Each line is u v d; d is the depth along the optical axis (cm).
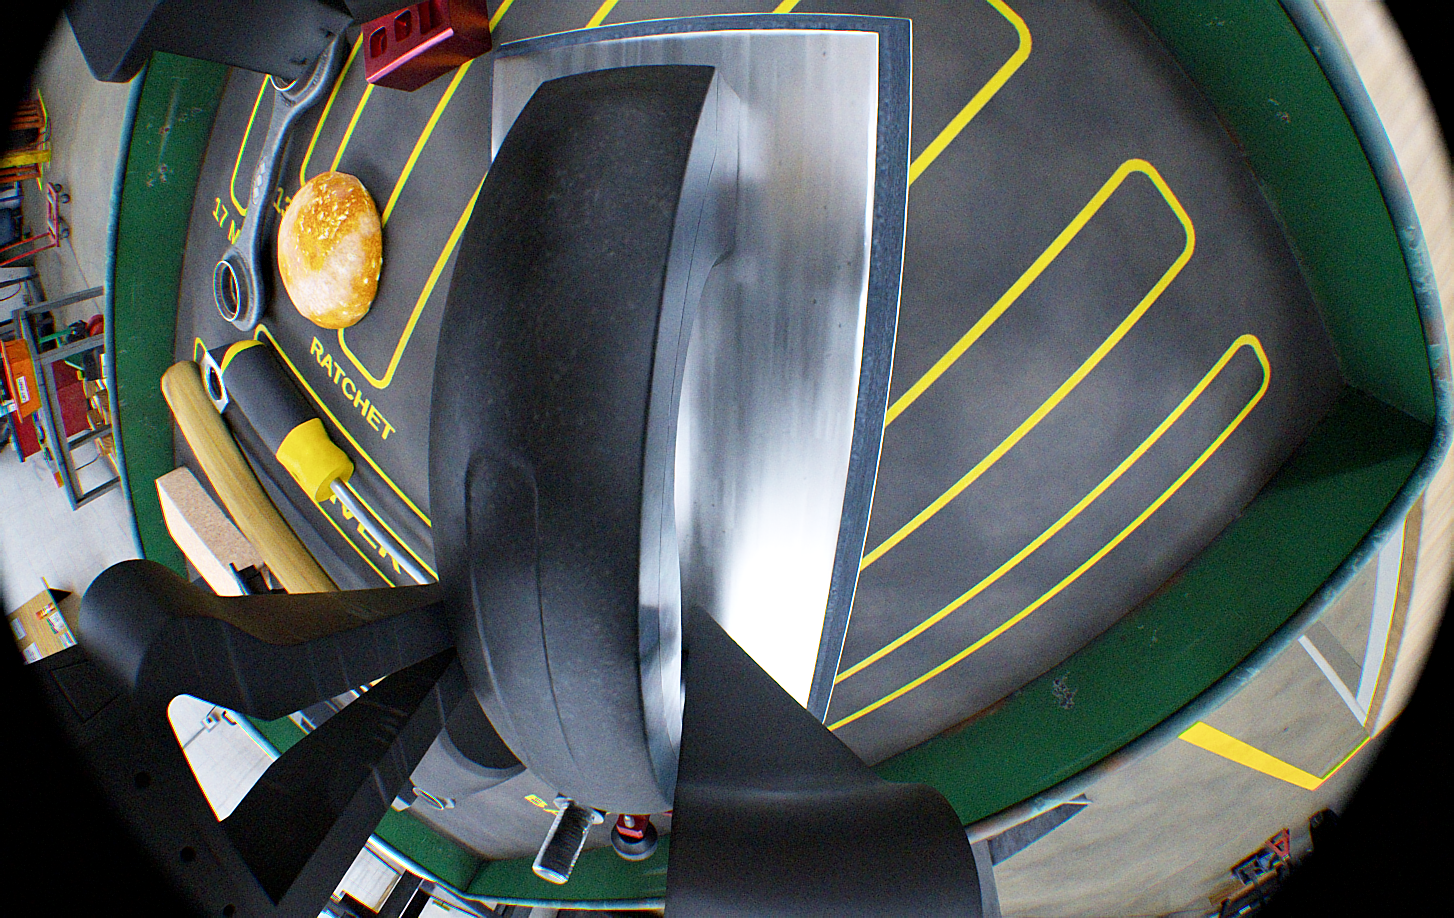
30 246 224.4
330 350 17.6
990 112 11.0
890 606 15.8
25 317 80.4
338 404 18.4
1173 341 11.5
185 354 21.2
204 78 13.8
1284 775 109.5
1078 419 12.8
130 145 11.9
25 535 144.9
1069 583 14.3
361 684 5.2
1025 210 11.5
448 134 13.9
